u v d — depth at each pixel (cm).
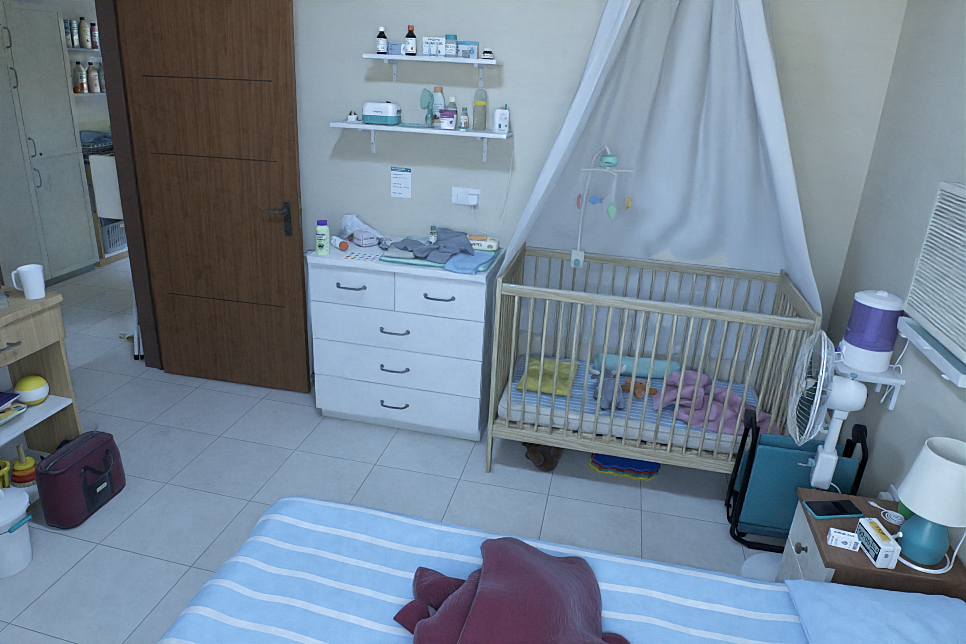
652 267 304.8
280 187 311.3
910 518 170.0
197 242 330.2
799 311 258.2
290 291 330.4
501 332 276.5
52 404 253.0
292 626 145.5
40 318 236.2
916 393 208.8
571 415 276.3
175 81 301.8
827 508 187.2
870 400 244.0
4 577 215.3
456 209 320.9
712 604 157.5
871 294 219.2
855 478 232.9
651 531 259.0
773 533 245.8
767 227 290.6
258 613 148.3
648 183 292.7
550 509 269.3
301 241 321.5
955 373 170.6
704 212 295.8
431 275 281.6
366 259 290.4
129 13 294.0
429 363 299.4
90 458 244.6
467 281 281.1
